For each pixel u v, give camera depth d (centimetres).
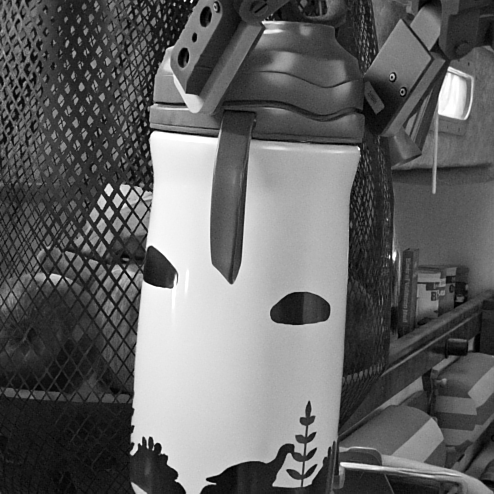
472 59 283.3
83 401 61.4
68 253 74.5
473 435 237.0
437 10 42.3
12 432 63.4
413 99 43.2
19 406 62.2
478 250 322.5
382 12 212.6
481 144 307.4
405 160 211.1
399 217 328.9
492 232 321.1
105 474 65.6
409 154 205.7
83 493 67.0
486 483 266.1
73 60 60.9
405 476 126.9
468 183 322.5
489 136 312.7
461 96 288.8
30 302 62.2
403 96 43.0
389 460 135.9
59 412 62.1
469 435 237.0
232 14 37.6
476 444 309.3
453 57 42.2
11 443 64.7
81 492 66.9
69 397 61.8
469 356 267.5
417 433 185.0
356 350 74.5
